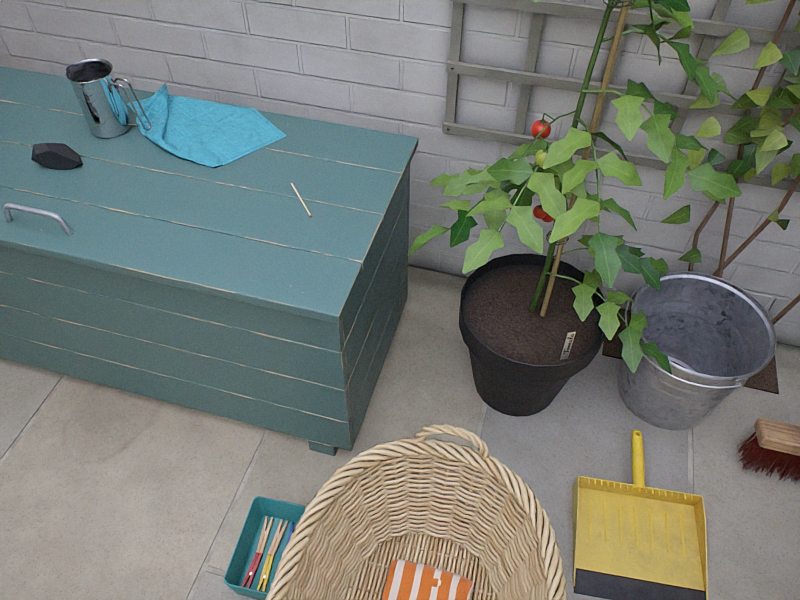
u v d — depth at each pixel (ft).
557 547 3.320
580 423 4.799
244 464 4.591
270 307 3.319
